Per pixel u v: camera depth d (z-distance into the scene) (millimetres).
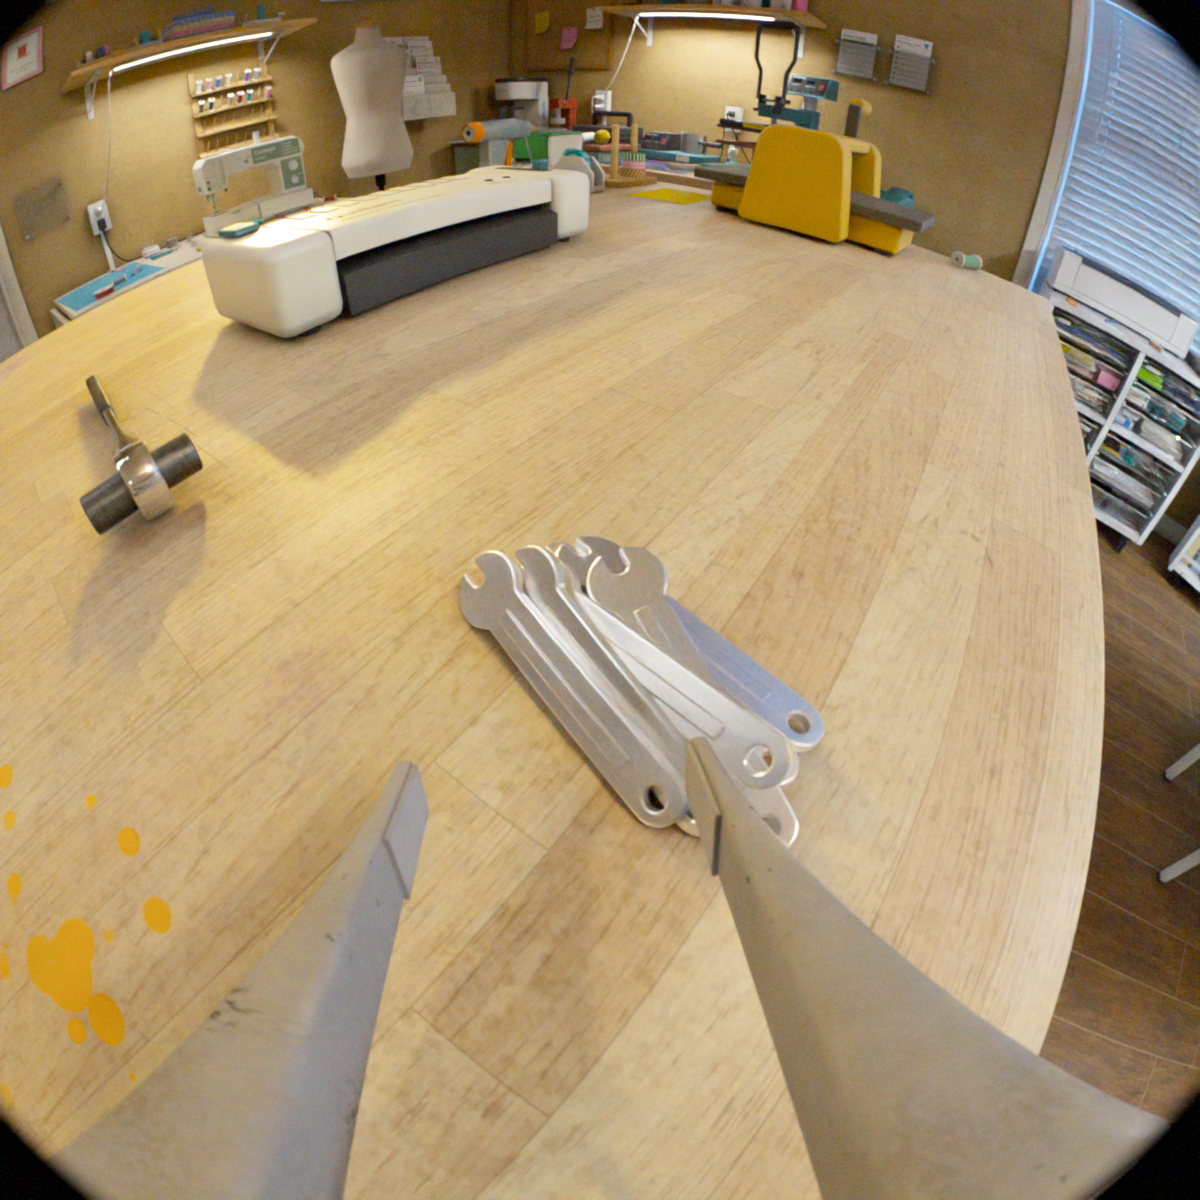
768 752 158
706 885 133
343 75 1470
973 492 256
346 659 178
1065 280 1347
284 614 190
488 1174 82
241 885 125
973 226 1627
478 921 126
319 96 1651
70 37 718
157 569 203
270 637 183
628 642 165
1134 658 1273
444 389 302
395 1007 109
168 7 933
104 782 138
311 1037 51
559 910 129
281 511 229
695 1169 83
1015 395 350
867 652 186
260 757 152
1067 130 1146
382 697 169
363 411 286
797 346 363
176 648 177
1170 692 1179
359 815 143
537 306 393
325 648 181
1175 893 778
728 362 335
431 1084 96
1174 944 693
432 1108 92
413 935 122
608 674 161
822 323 401
